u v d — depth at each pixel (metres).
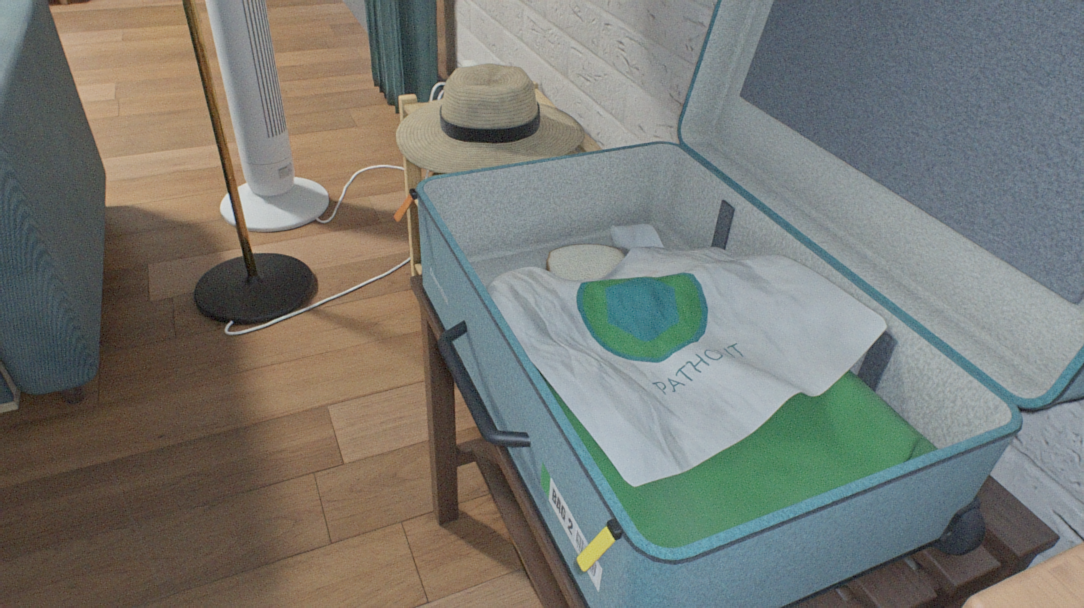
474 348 0.751
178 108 2.558
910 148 0.717
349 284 1.794
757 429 0.683
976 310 0.678
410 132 1.411
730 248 0.904
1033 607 0.279
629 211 1.014
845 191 0.799
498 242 0.953
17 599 1.120
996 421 0.614
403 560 1.203
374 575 1.180
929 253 0.715
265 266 1.798
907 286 0.734
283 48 3.079
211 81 1.446
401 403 1.485
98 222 1.704
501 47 1.819
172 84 2.723
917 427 0.694
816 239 0.785
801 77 0.832
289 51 3.054
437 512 1.245
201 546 1.207
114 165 2.213
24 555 1.179
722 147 0.966
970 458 0.575
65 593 1.131
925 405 0.680
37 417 1.410
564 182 0.940
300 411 1.454
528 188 0.923
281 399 1.478
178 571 1.169
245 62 1.764
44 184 1.300
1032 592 0.284
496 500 1.097
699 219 0.952
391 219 2.041
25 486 1.284
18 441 1.362
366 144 2.403
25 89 1.318
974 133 0.660
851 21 0.767
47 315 1.262
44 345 1.289
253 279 1.727
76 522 1.232
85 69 2.799
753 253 0.865
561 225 0.979
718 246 0.920
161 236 1.922
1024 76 0.618
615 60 1.324
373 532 1.243
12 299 1.221
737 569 0.517
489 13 1.843
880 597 0.635
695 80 0.931
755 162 0.916
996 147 0.643
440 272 0.818
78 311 1.336
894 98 0.729
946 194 0.687
